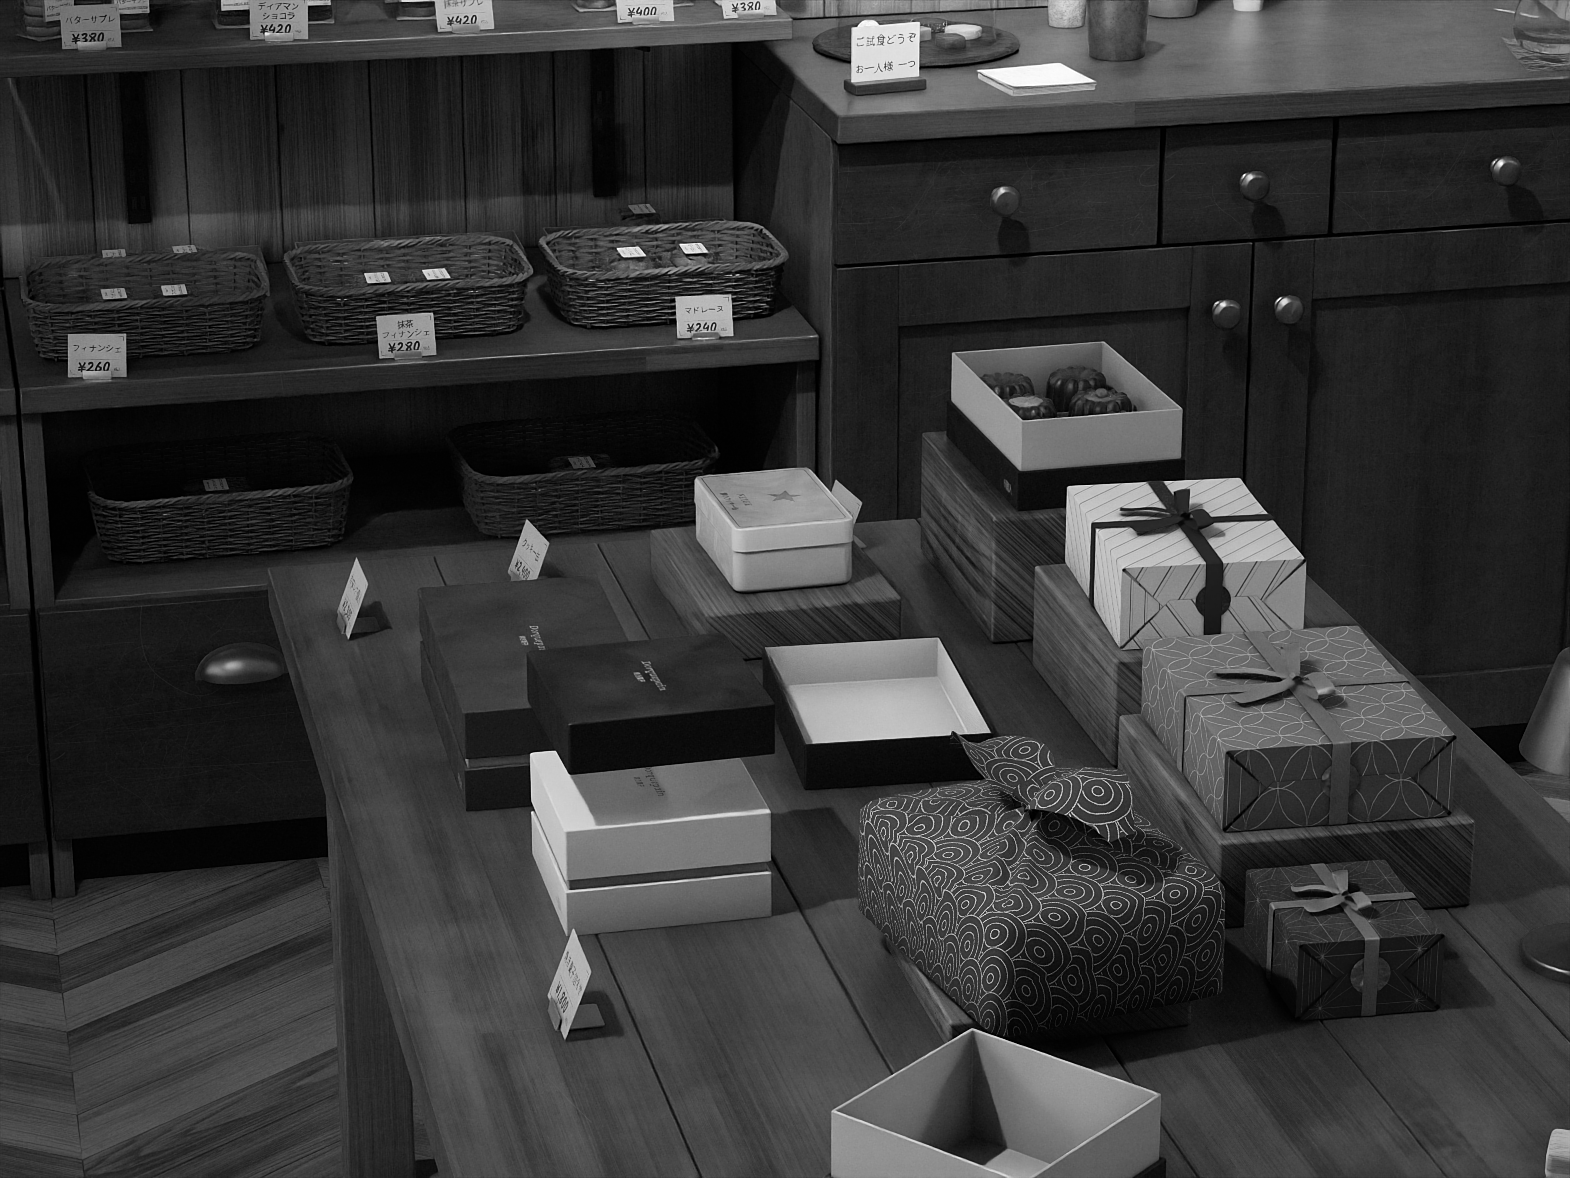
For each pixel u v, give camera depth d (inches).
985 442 116.27
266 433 176.77
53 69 161.30
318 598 118.26
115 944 165.07
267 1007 159.30
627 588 119.03
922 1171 79.53
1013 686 111.14
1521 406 174.99
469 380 165.03
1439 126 169.20
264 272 167.62
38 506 163.46
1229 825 95.29
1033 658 112.36
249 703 167.66
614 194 181.52
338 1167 146.39
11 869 170.49
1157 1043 89.73
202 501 168.34
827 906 96.93
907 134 163.25
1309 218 169.27
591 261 174.68
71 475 180.76
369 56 164.07
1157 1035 90.11
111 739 166.80
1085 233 167.17
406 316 164.77
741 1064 88.77
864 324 166.29
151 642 165.75
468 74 178.55
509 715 101.98
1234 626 105.19
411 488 179.11
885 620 113.75
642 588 119.02
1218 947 89.36
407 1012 91.36
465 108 179.05
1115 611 105.21
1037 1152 84.03
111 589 166.27
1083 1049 89.45
